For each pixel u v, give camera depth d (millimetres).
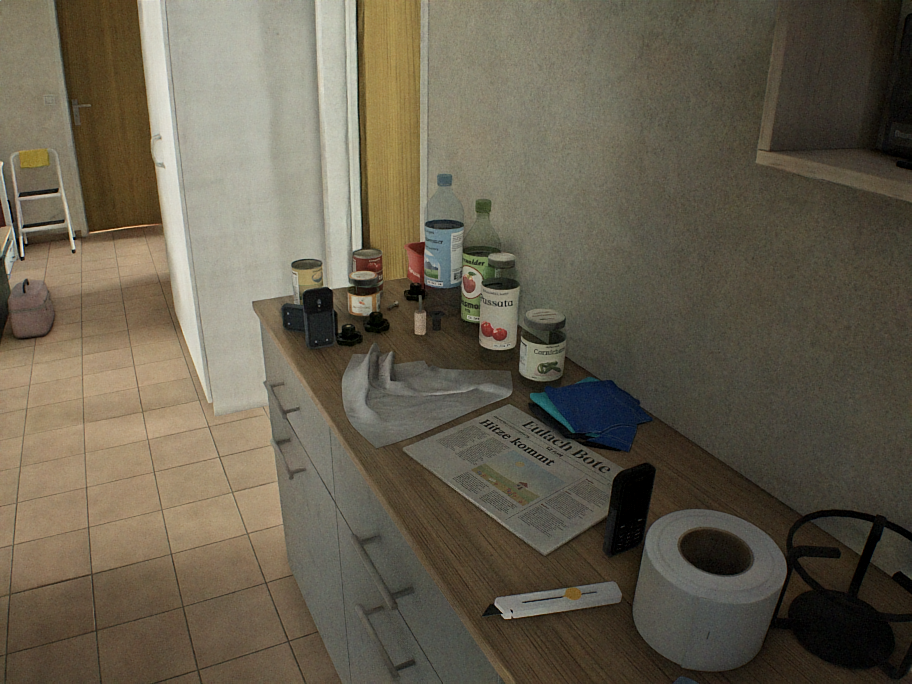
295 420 1519
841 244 832
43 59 4825
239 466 2587
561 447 1105
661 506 977
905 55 624
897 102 643
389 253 2895
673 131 1053
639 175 1141
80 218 5383
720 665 704
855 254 817
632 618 783
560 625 773
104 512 2302
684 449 1114
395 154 2738
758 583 688
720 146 977
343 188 2709
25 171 5060
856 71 701
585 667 718
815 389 905
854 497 874
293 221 2755
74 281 4464
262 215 2686
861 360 835
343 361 1390
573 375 1352
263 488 2466
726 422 1064
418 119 2722
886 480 827
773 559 721
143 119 5422
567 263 1371
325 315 1418
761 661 720
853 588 807
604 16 1139
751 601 667
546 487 1007
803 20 637
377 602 1180
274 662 1765
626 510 852
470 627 781
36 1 4650
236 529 2255
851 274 827
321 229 2823
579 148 1270
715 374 1068
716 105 968
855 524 878
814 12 640
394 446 1111
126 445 2690
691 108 1011
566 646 745
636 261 1188
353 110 2606
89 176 5389
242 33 2393
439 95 1726
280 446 1756
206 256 2643
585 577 845
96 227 5564
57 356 3415
